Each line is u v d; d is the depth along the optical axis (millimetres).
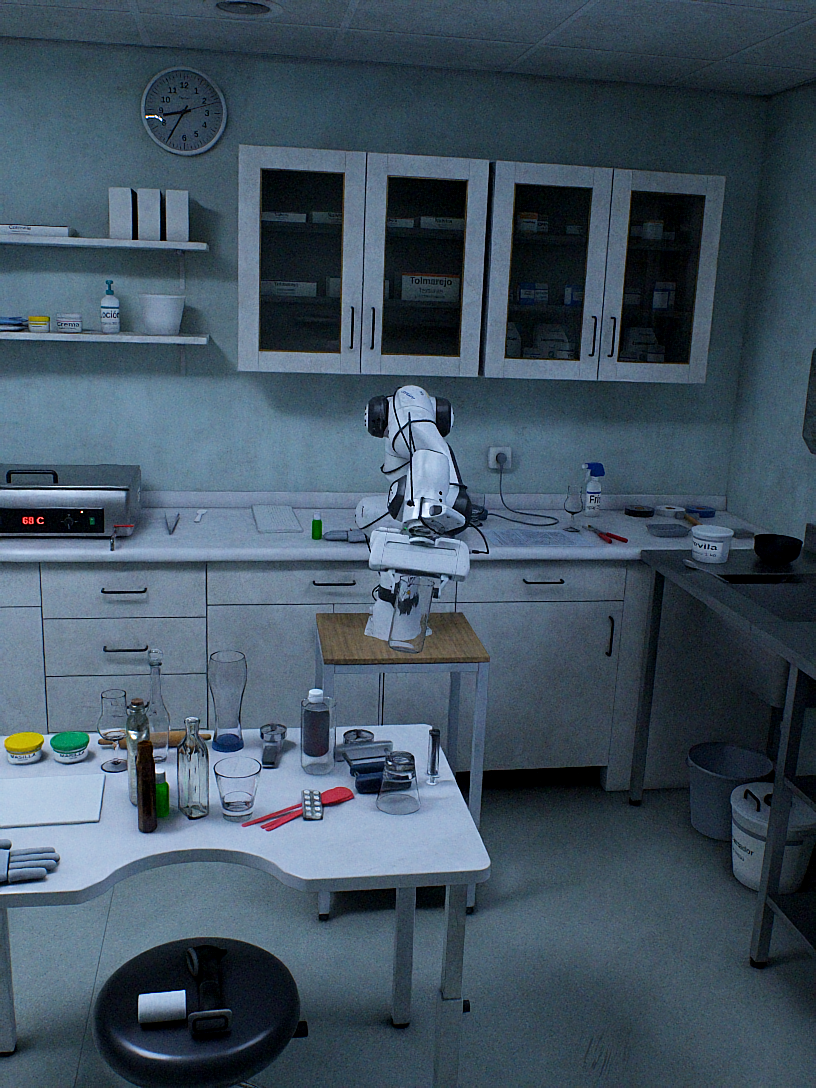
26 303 3462
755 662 2794
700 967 2668
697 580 3010
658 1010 2499
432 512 2041
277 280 3367
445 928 1813
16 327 3280
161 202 3363
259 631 3266
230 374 3630
